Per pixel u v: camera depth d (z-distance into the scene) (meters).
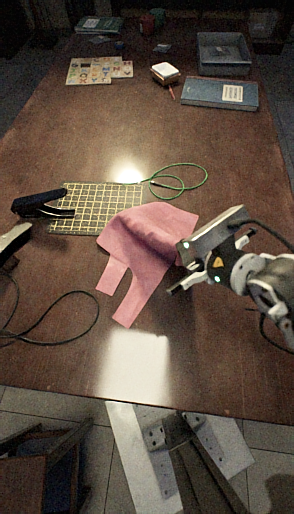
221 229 0.277
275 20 2.733
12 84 2.680
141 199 0.730
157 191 0.750
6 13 2.862
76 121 0.951
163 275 0.602
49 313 0.556
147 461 0.662
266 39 2.874
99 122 0.945
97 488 0.972
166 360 0.502
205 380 0.482
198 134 0.896
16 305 0.565
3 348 0.519
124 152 0.849
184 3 2.893
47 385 0.481
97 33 1.396
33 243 0.657
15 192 0.757
